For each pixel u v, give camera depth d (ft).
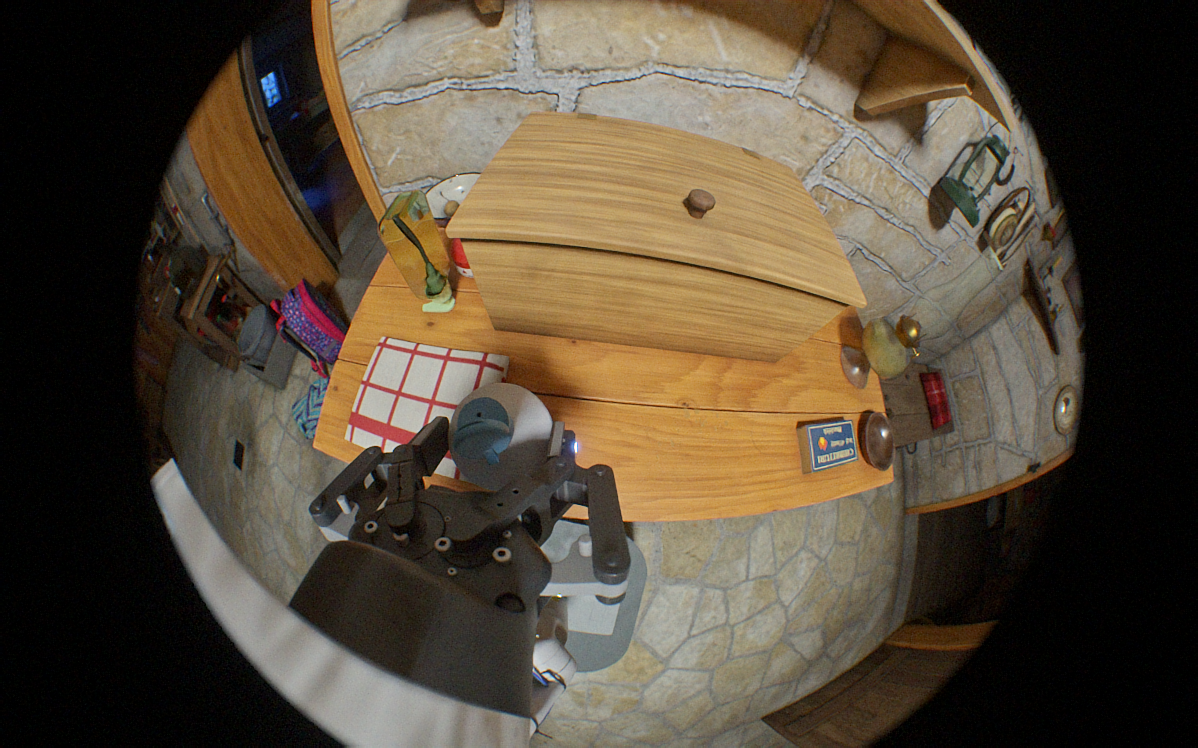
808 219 0.891
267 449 2.333
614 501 0.344
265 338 2.440
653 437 1.064
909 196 1.170
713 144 1.055
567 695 1.777
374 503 0.334
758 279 0.784
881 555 2.787
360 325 1.094
